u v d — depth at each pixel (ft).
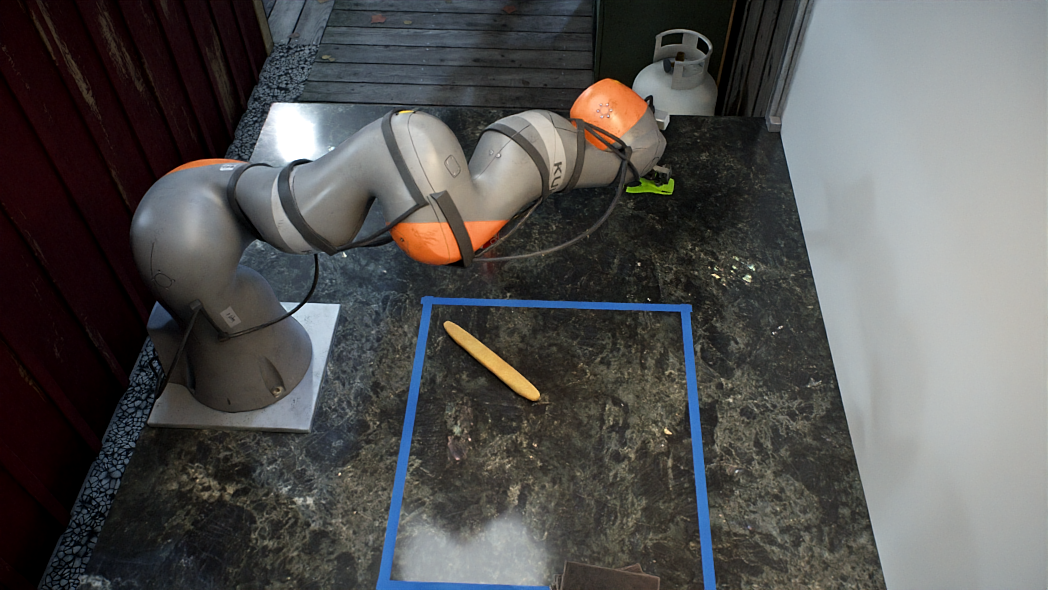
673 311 5.670
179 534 4.648
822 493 4.800
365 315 5.653
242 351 4.854
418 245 3.875
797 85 6.447
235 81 10.849
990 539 3.438
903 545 4.257
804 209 6.138
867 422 4.784
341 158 3.880
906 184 4.375
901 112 4.476
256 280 4.867
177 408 5.121
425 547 4.593
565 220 6.239
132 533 4.653
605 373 5.341
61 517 7.328
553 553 4.570
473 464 4.922
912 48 4.372
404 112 3.857
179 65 9.250
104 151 7.790
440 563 4.535
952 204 3.864
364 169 3.836
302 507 4.749
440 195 3.775
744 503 4.759
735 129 6.925
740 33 10.113
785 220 6.234
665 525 4.674
